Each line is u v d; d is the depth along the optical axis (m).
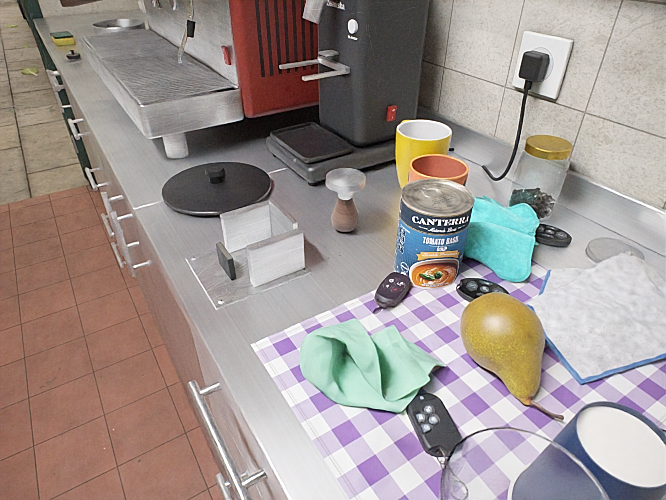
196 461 1.327
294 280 0.597
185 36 0.795
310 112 1.112
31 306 1.857
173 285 0.594
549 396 0.451
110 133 1.004
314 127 0.915
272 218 0.638
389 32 0.736
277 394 0.455
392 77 0.785
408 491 0.377
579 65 0.662
